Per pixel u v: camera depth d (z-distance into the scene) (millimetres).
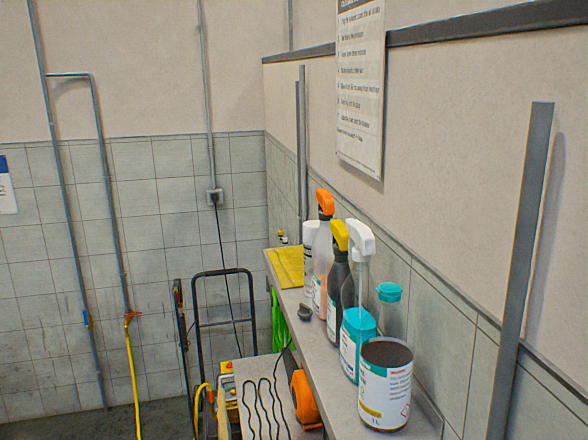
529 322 515
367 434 740
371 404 729
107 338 2602
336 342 969
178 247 2535
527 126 491
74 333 2548
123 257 2481
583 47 410
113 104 2246
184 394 2830
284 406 1398
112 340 2613
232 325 2760
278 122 2031
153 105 2289
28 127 2189
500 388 533
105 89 2217
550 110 431
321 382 867
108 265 2476
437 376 731
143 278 2543
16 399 2588
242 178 2499
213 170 2430
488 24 533
